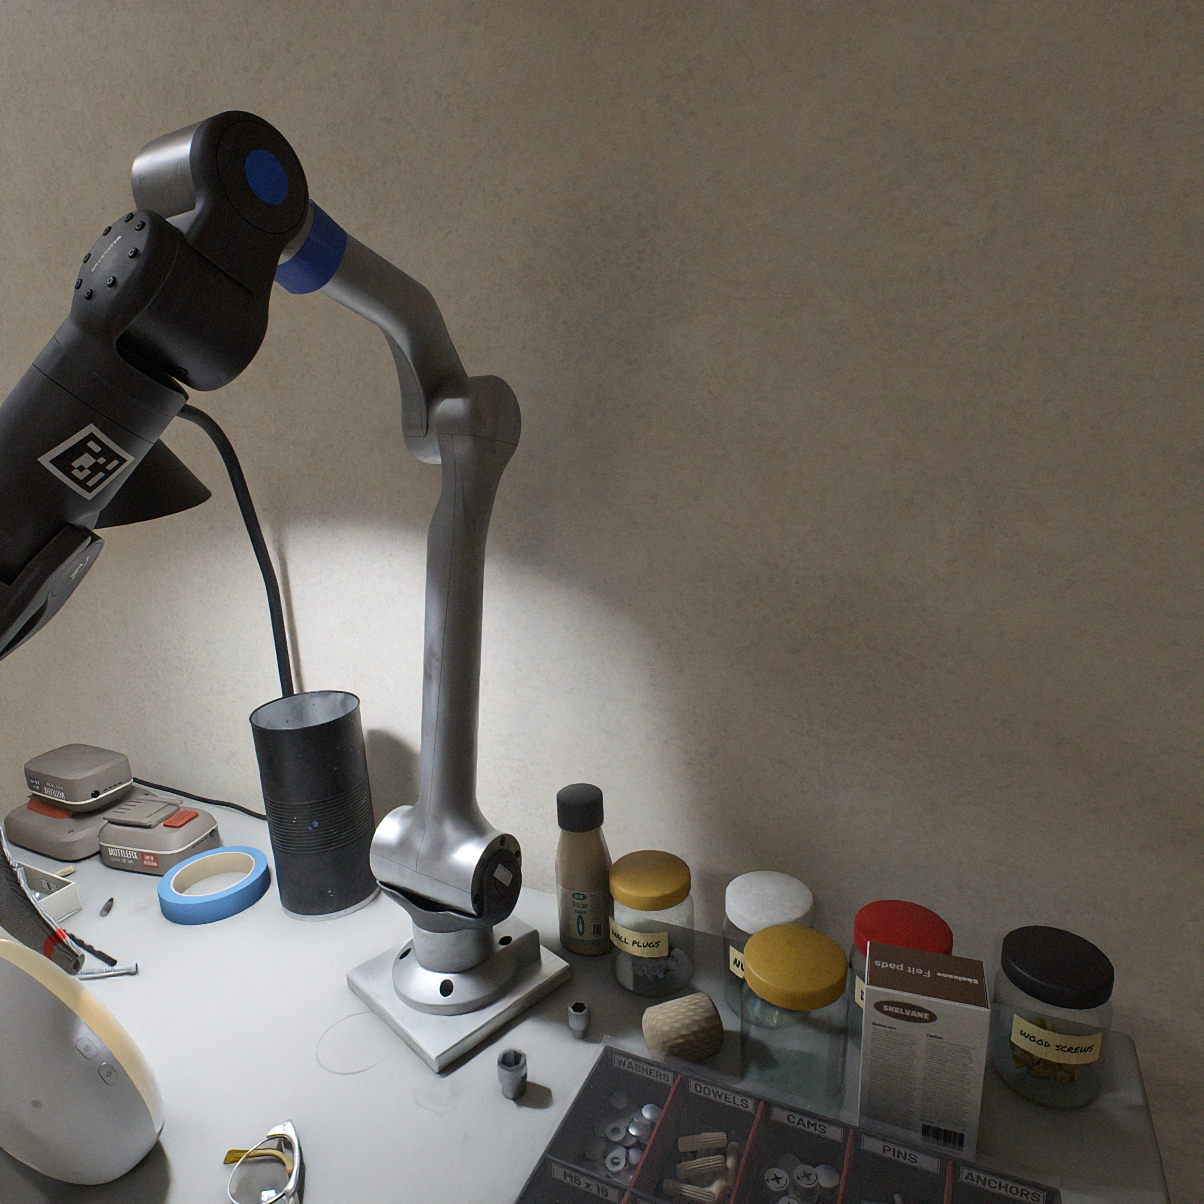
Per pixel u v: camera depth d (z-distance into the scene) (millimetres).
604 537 682
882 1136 450
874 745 621
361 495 788
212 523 893
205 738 992
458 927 596
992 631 564
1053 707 558
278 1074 565
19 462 373
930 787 610
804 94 536
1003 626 560
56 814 892
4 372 1001
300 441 807
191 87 763
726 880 709
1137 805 549
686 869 635
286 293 771
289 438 813
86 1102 440
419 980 612
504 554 731
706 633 661
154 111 791
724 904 716
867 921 559
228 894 749
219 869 826
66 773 866
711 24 551
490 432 572
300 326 773
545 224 639
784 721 650
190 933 730
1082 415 510
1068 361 506
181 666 979
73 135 849
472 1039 579
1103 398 503
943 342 535
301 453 810
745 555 631
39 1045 435
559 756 757
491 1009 601
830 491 591
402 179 686
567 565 704
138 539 958
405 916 743
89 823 876
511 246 656
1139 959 572
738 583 639
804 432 589
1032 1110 506
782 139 549
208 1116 531
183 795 1012
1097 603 531
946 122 504
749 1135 491
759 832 683
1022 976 502
